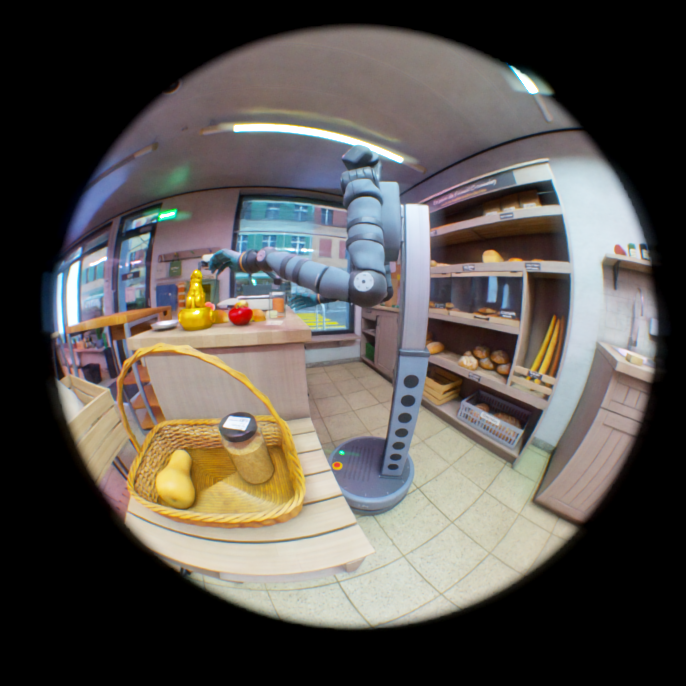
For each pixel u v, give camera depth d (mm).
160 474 114
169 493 96
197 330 410
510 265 737
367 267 301
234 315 477
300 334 490
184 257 1418
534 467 506
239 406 451
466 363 1110
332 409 1489
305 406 548
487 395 1156
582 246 390
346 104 598
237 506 182
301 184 1778
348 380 2081
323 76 302
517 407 889
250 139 809
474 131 615
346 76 316
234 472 270
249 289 1333
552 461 397
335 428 1237
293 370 512
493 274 855
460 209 1248
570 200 343
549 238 612
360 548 142
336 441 1096
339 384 1973
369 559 286
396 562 256
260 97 374
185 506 107
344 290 315
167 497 88
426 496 614
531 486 388
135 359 137
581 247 400
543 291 742
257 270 396
